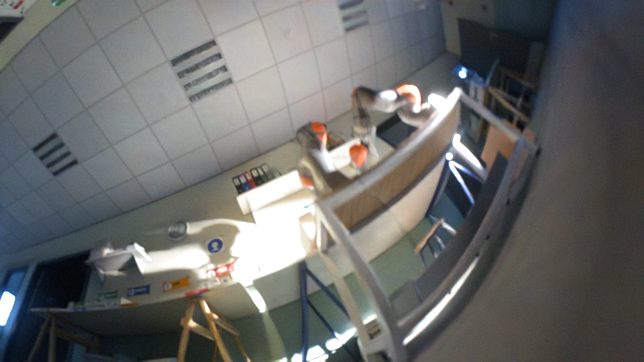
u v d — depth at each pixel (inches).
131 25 81.09
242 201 84.40
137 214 127.71
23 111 98.45
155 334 61.72
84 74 91.04
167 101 98.97
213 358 44.05
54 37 81.26
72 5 74.63
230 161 116.39
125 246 109.10
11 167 116.58
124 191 125.94
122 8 77.16
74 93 95.27
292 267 37.79
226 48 86.52
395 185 26.89
